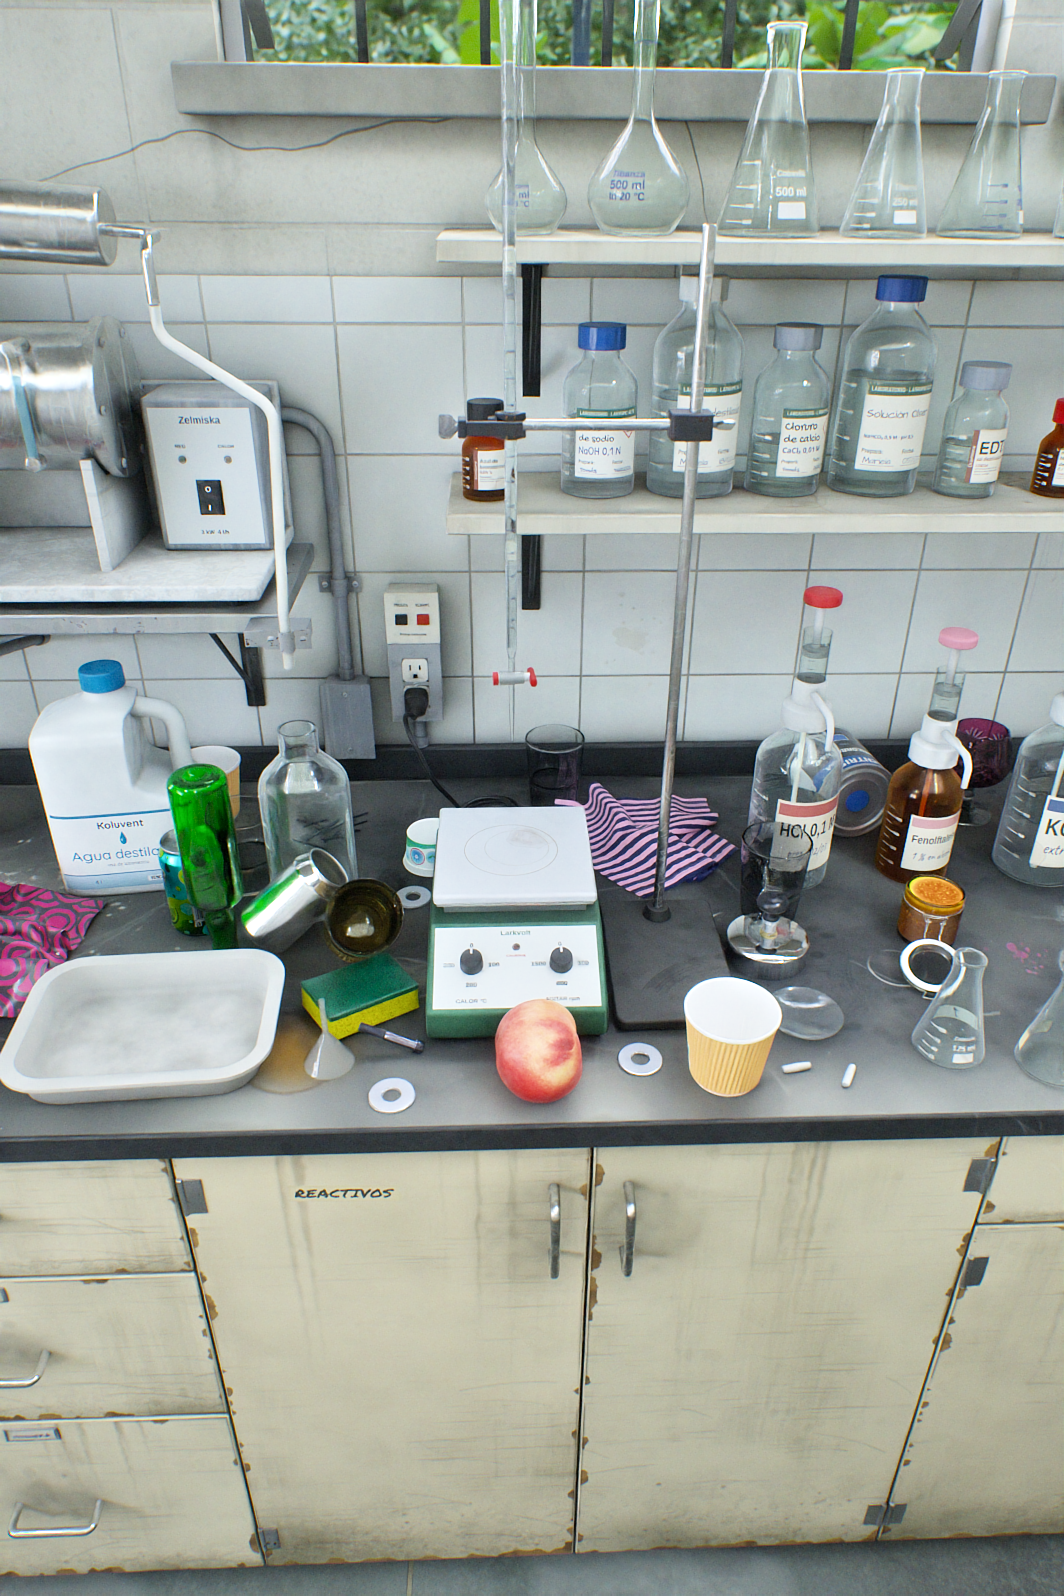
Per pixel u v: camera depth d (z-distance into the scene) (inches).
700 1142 39.55
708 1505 53.69
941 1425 50.97
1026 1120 39.68
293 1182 40.85
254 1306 44.44
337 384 50.91
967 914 50.19
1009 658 59.47
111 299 48.70
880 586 57.07
